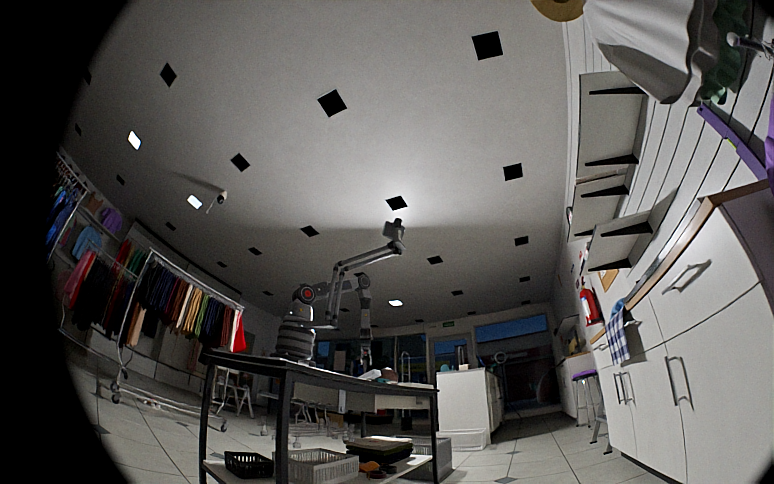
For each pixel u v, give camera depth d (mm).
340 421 3451
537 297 5246
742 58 226
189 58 1014
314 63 1425
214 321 1665
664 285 540
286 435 423
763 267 199
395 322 6062
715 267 323
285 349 803
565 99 1770
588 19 610
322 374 600
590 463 934
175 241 2924
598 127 986
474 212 2914
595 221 1579
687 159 670
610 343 962
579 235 1675
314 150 2068
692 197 697
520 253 3703
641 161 1033
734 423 185
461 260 3767
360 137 2024
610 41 579
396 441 1101
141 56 712
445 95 1770
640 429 632
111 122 958
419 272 4001
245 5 891
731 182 459
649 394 607
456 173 2433
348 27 1254
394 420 4923
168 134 1478
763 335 172
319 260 3590
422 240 3307
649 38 389
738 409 189
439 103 1825
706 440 255
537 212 2957
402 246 978
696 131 567
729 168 453
